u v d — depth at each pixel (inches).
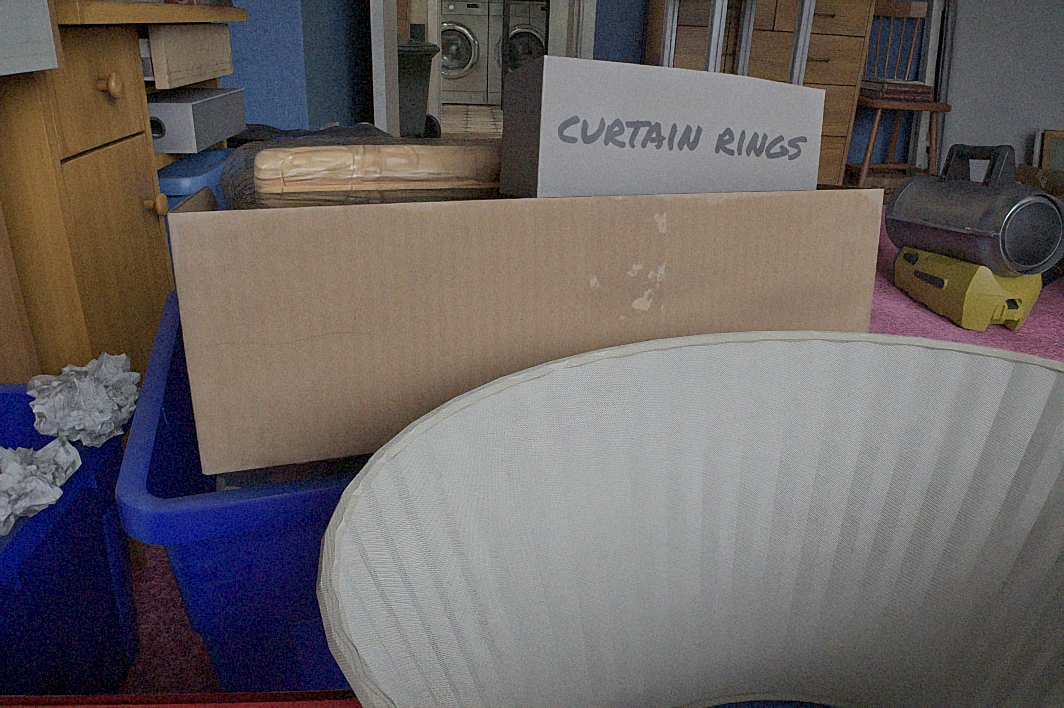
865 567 16.59
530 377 13.34
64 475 21.58
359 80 117.33
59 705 11.39
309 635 20.37
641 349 14.66
